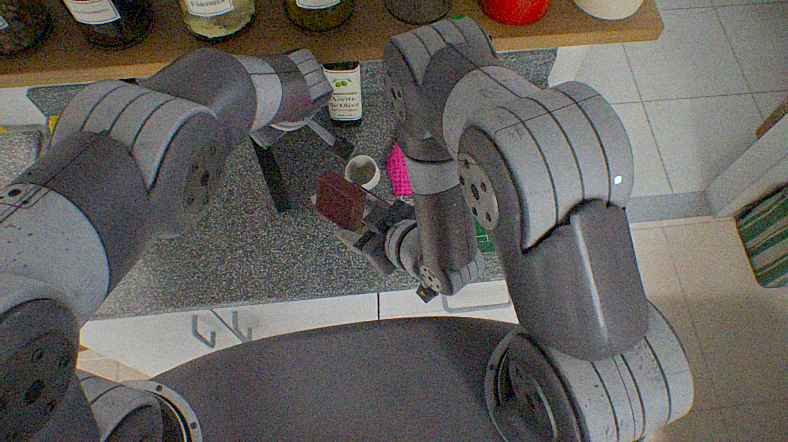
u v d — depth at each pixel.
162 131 0.344
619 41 0.744
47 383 0.274
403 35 0.486
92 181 0.316
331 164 1.093
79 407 0.318
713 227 2.054
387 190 1.074
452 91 0.428
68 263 0.291
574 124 0.350
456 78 0.432
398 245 0.763
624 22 0.731
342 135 1.120
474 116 0.373
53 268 0.284
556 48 1.126
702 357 1.864
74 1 0.617
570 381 0.374
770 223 1.885
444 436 0.507
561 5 0.739
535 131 0.347
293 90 0.537
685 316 1.918
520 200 0.349
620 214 0.369
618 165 0.353
